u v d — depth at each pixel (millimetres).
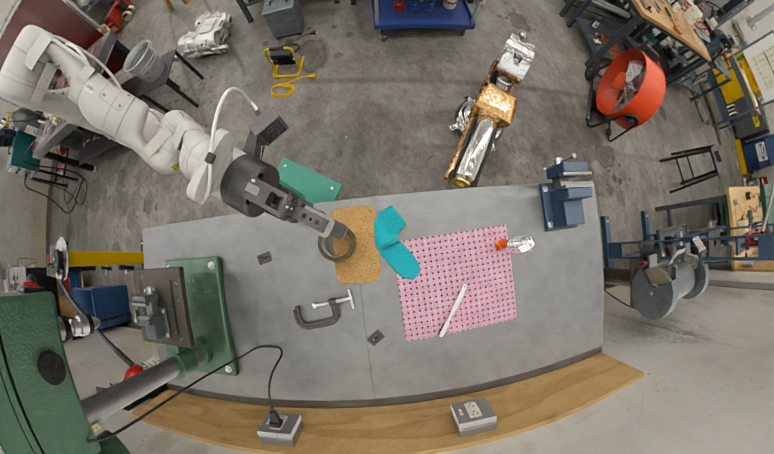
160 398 643
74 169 1669
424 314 770
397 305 772
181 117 297
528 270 786
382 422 655
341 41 1782
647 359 604
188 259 739
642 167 1771
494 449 484
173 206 1671
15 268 700
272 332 759
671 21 951
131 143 253
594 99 1757
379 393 752
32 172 991
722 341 411
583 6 1522
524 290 782
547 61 1812
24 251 1110
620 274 1034
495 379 760
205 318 726
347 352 760
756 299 425
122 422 434
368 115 1739
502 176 1727
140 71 1100
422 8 1621
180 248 769
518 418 566
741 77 1009
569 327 775
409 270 775
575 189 671
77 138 1445
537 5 1870
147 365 692
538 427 518
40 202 1418
